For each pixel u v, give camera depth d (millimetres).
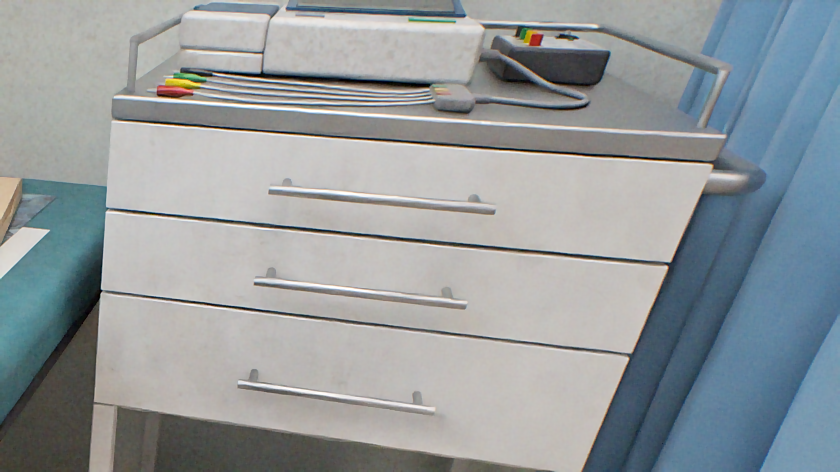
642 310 802
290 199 833
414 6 1004
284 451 1518
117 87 1292
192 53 958
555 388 857
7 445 1667
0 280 945
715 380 906
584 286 804
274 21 924
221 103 808
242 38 938
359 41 912
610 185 760
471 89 917
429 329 860
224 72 982
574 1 1104
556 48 943
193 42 952
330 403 925
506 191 782
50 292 926
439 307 847
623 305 804
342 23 910
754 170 787
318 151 805
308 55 930
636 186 755
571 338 830
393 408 869
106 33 1260
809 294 844
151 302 921
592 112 808
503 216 793
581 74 945
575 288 807
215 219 874
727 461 939
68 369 1549
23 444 1656
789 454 853
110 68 1282
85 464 1641
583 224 780
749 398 902
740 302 871
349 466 1500
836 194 804
